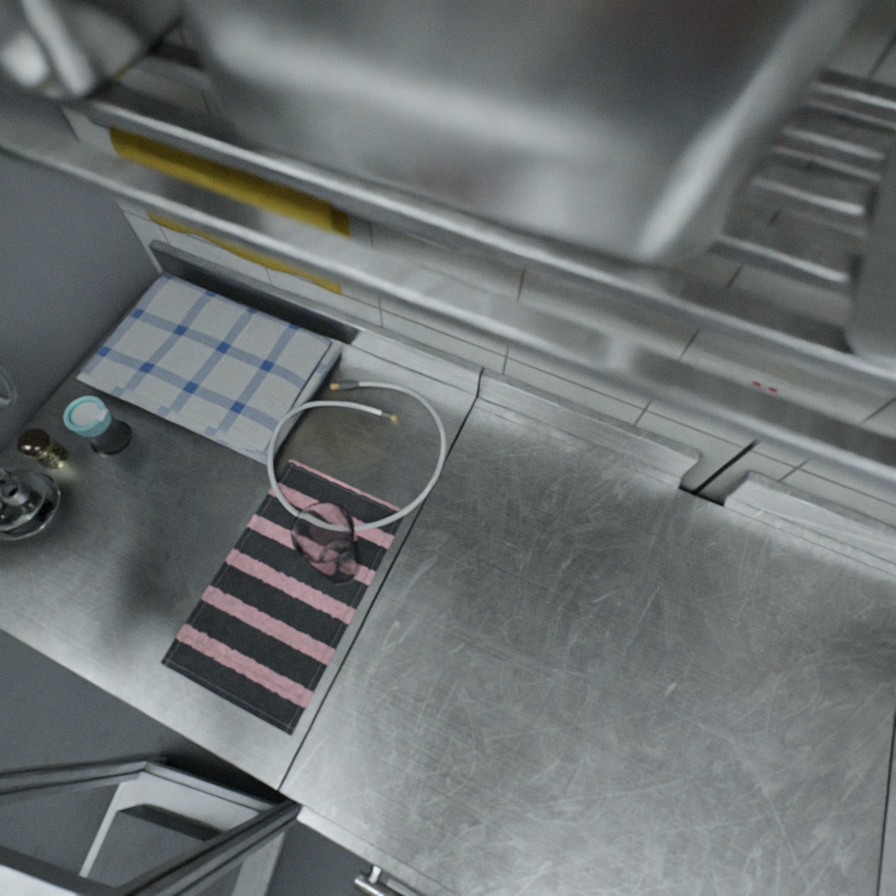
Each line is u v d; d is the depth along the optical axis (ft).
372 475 2.737
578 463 2.767
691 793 2.164
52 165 1.063
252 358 2.929
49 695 5.012
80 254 2.919
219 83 0.960
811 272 0.954
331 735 2.248
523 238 0.974
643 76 0.672
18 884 1.966
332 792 2.163
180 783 4.329
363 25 0.763
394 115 0.864
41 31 0.992
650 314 2.051
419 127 0.863
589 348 0.873
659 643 2.402
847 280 0.940
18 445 2.580
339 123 0.921
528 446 2.807
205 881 2.673
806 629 2.428
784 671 2.355
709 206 0.802
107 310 3.215
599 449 2.800
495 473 2.743
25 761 4.788
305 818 2.292
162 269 3.284
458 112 0.814
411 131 0.875
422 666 2.360
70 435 2.829
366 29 0.766
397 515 2.615
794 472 2.430
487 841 2.096
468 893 2.028
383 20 0.746
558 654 2.382
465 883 2.041
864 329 0.860
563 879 2.047
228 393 2.834
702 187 0.768
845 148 1.086
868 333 0.857
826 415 0.823
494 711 2.287
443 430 2.820
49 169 1.079
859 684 2.333
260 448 2.706
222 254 2.984
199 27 0.880
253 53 0.875
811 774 2.192
